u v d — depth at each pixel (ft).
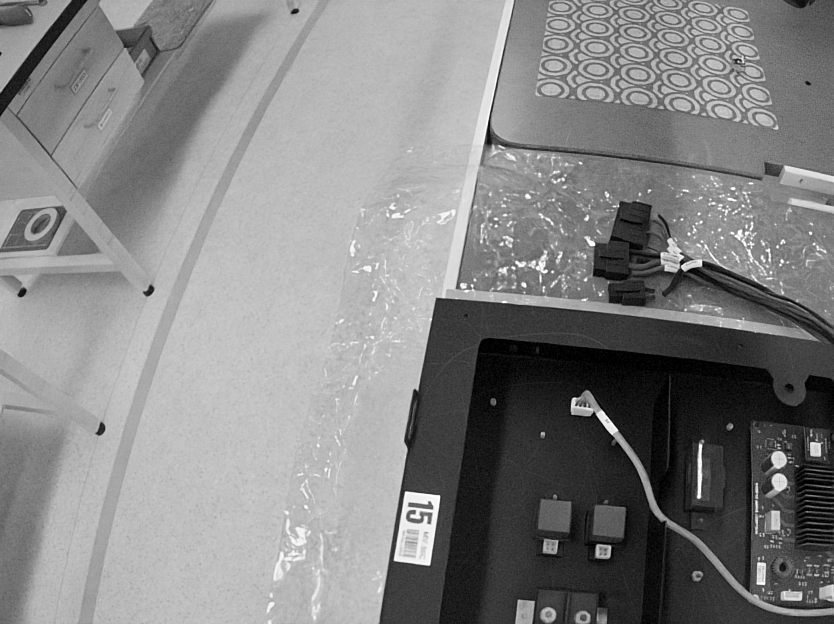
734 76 2.570
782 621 1.710
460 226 2.279
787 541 1.756
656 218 2.248
